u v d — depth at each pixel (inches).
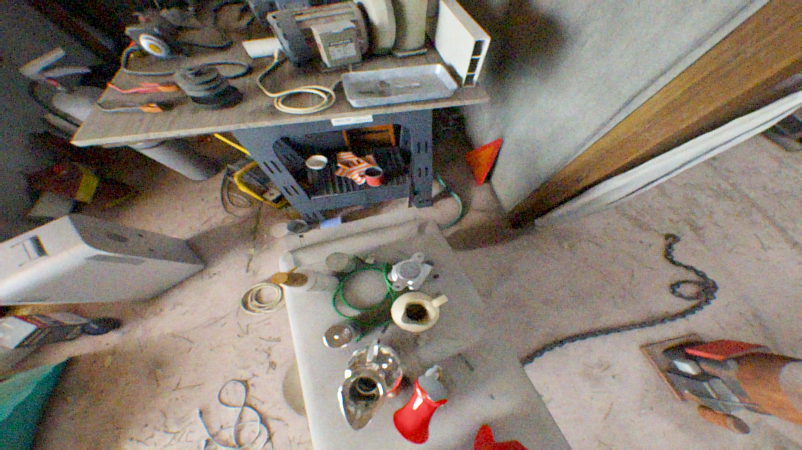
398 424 13.76
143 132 21.17
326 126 31.02
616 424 33.14
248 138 30.49
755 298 41.82
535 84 34.22
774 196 53.18
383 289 19.84
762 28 14.34
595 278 43.83
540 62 32.38
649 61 20.30
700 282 43.33
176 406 34.46
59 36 59.93
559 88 30.20
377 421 15.44
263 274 44.58
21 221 47.21
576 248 46.88
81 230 30.48
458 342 17.77
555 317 40.39
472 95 23.79
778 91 16.23
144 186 55.75
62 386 35.78
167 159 48.28
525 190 42.35
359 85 24.56
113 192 50.84
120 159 60.36
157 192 54.80
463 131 65.12
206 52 28.69
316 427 15.40
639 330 39.20
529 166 39.72
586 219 50.39
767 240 47.61
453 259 21.42
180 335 39.29
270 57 27.97
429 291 19.74
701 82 17.42
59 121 53.49
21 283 27.11
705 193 53.70
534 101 35.18
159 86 23.99
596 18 23.84
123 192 52.06
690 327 39.47
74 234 29.60
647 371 36.33
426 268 17.73
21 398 31.75
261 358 37.52
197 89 20.60
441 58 27.62
